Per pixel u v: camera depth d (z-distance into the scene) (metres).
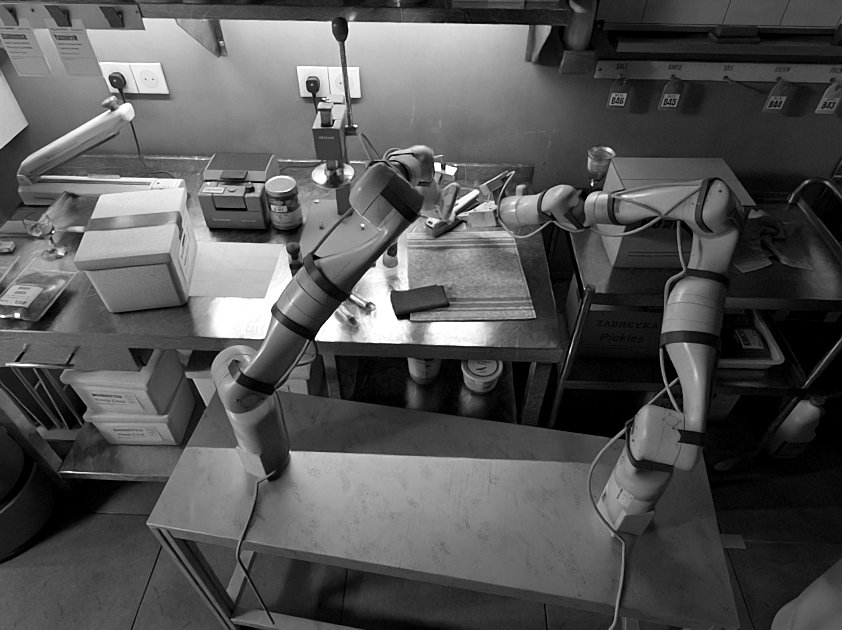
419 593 1.711
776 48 1.379
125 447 1.837
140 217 1.307
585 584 1.055
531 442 1.270
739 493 1.943
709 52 1.392
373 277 1.421
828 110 1.532
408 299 1.341
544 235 1.923
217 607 1.467
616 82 1.504
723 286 0.979
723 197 0.978
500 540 1.113
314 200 1.640
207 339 1.279
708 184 1.003
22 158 1.801
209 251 1.491
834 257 1.528
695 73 1.515
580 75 1.542
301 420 1.310
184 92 1.625
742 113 1.596
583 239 1.581
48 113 1.689
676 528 1.131
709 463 1.966
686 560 1.086
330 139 1.291
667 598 1.038
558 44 1.455
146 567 1.763
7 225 1.548
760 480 1.978
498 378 1.637
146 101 1.649
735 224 1.014
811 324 2.148
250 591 1.714
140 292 1.292
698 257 1.039
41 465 1.745
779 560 1.783
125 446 1.840
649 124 1.631
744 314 1.799
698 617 1.015
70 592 1.710
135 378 1.607
